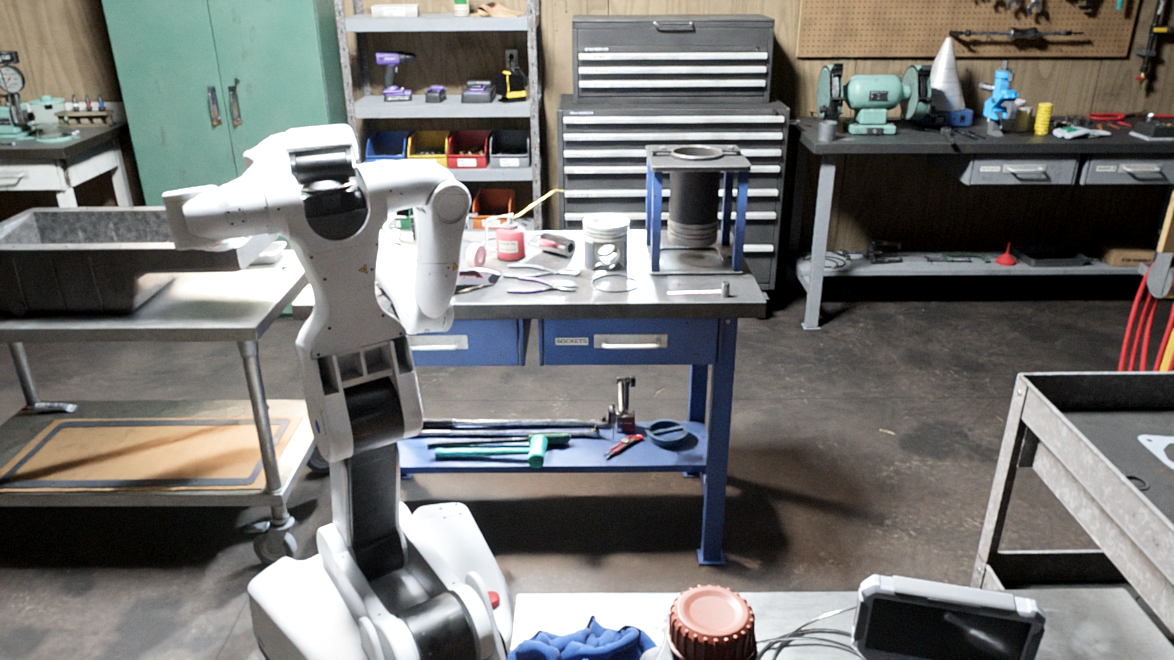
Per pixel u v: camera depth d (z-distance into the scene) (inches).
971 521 106.20
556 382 141.14
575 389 138.86
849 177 172.97
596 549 101.83
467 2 149.99
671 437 108.64
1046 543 102.12
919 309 168.56
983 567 66.61
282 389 139.42
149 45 144.29
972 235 178.00
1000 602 30.67
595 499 111.10
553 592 95.05
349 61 163.63
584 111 148.56
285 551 98.55
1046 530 104.40
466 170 158.11
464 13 150.16
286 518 96.50
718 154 89.28
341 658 66.78
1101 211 175.89
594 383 140.73
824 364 146.59
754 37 148.46
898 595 31.38
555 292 86.66
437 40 162.10
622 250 91.89
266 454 92.55
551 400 135.53
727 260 94.27
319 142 62.40
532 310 84.38
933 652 32.42
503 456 104.81
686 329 86.53
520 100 156.33
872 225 177.11
